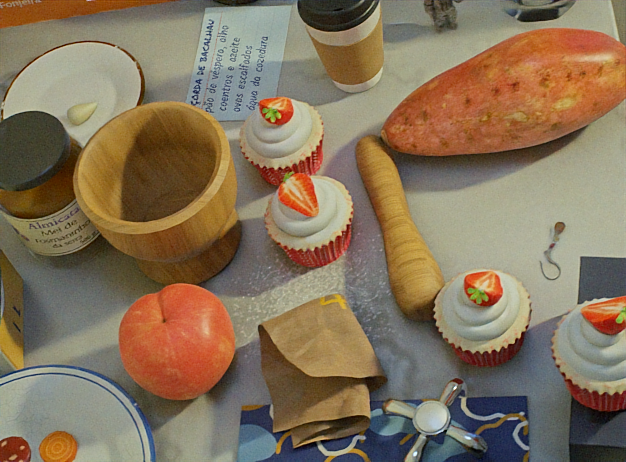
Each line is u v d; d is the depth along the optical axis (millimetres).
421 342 965
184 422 965
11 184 973
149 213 1034
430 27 1130
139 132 1009
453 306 915
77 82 1165
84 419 975
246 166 1085
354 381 935
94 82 1161
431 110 1008
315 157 1052
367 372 932
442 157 1053
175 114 994
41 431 977
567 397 920
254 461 934
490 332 904
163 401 978
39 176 972
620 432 825
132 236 941
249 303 1011
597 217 995
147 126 1007
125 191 1024
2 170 981
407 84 1100
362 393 930
